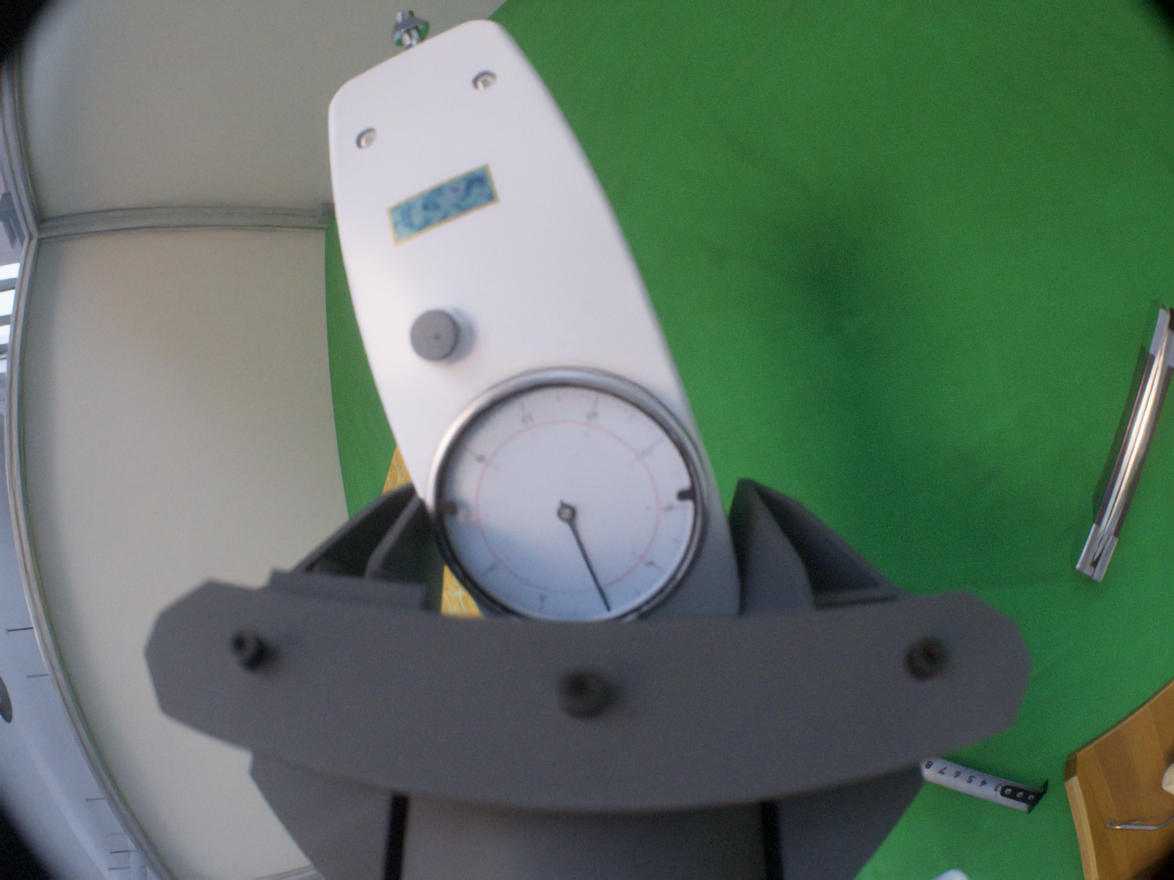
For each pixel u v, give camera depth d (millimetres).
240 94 395
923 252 203
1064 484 164
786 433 268
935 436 211
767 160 252
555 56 355
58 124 229
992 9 134
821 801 60
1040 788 152
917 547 221
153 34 225
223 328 637
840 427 246
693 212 291
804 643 50
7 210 628
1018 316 175
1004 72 145
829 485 253
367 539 106
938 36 164
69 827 1262
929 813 203
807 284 249
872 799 59
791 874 51
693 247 294
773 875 55
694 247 294
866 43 194
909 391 219
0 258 871
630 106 311
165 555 534
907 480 223
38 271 373
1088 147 125
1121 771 111
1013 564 184
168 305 567
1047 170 147
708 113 272
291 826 52
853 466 243
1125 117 101
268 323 695
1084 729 141
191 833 420
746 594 110
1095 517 138
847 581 100
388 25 385
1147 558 128
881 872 219
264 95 418
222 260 635
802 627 52
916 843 205
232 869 442
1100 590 148
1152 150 95
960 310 195
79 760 2686
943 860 188
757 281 269
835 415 247
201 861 407
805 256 248
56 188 322
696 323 300
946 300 199
